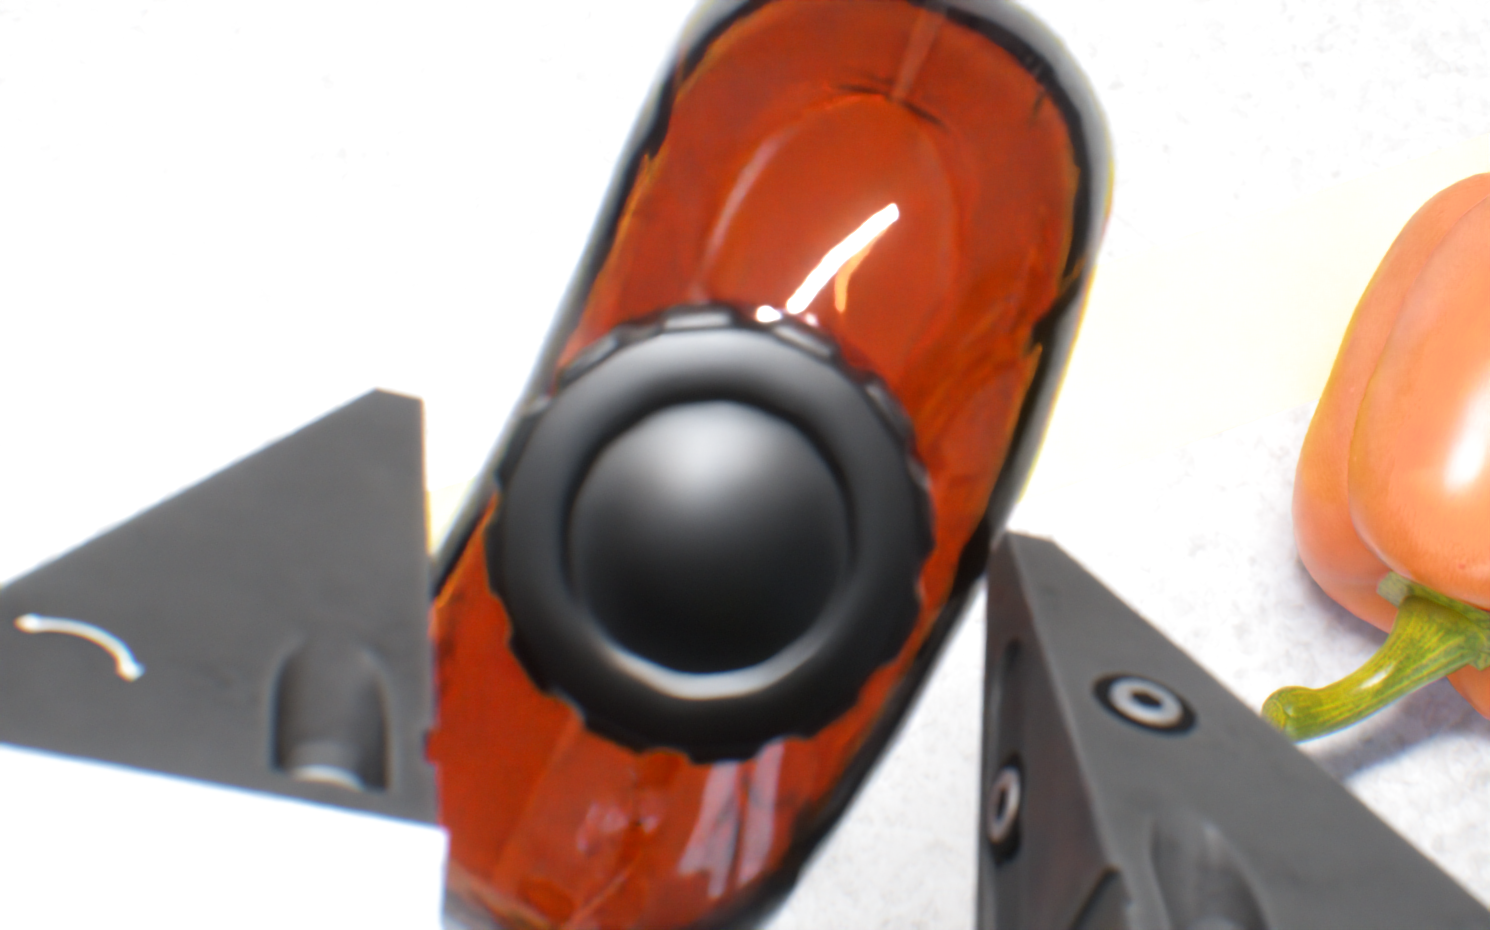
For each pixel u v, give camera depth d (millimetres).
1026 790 303
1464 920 289
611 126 720
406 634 277
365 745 267
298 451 297
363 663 272
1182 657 314
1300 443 722
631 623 282
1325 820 296
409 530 291
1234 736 304
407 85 716
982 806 313
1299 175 738
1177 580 711
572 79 722
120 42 711
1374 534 657
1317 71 744
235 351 697
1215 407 722
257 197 706
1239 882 285
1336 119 742
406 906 248
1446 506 648
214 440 692
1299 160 739
